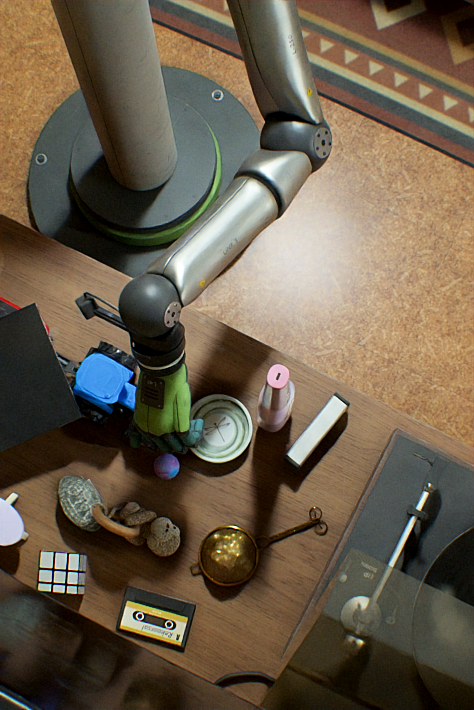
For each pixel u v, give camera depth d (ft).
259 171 4.589
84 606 5.088
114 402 4.941
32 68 8.502
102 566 5.124
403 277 8.082
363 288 8.072
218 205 4.508
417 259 8.107
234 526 5.129
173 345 4.308
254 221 4.524
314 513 5.152
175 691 2.744
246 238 4.512
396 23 8.489
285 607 5.066
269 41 4.459
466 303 8.031
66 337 5.351
